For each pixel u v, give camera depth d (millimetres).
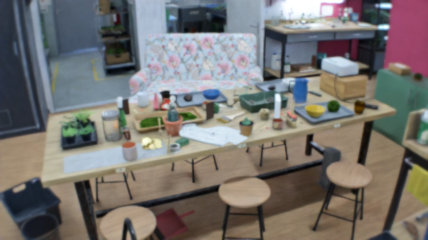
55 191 2884
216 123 2297
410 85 3210
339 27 4961
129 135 2047
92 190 2911
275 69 5264
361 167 2330
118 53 6308
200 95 2764
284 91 2775
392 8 3620
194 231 2463
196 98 2706
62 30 7572
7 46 3416
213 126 2257
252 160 3343
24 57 3531
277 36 4799
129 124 2303
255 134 2146
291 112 2213
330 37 4918
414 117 1740
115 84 5498
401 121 3408
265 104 2434
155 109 2397
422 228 2031
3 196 2431
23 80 3633
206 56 4097
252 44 4038
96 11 5976
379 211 2585
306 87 2547
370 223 2466
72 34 7700
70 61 7019
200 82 4051
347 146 3552
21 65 3556
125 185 2984
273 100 2582
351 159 3315
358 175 2243
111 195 2850
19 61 3535
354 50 5980
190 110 2463
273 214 2619
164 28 4613
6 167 3224
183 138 2056
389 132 3598
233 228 2487
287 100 2495
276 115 2234
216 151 2013
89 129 2045
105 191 2901
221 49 4073
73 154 1944
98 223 2526
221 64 4095
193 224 2532
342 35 4984
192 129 2176
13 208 2550
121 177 3097
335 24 5212
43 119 3890
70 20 7553
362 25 5149
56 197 2431
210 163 3306
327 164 2819
